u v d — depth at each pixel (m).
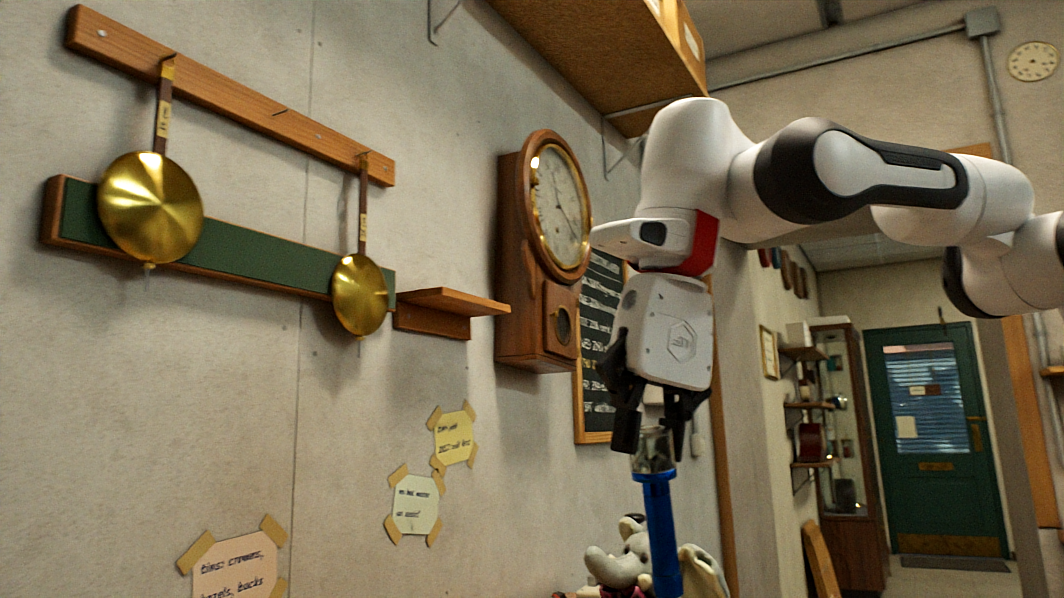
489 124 1.469
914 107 2.624
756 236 0.737
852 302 7.136
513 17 1.585
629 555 0.931
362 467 1.004
